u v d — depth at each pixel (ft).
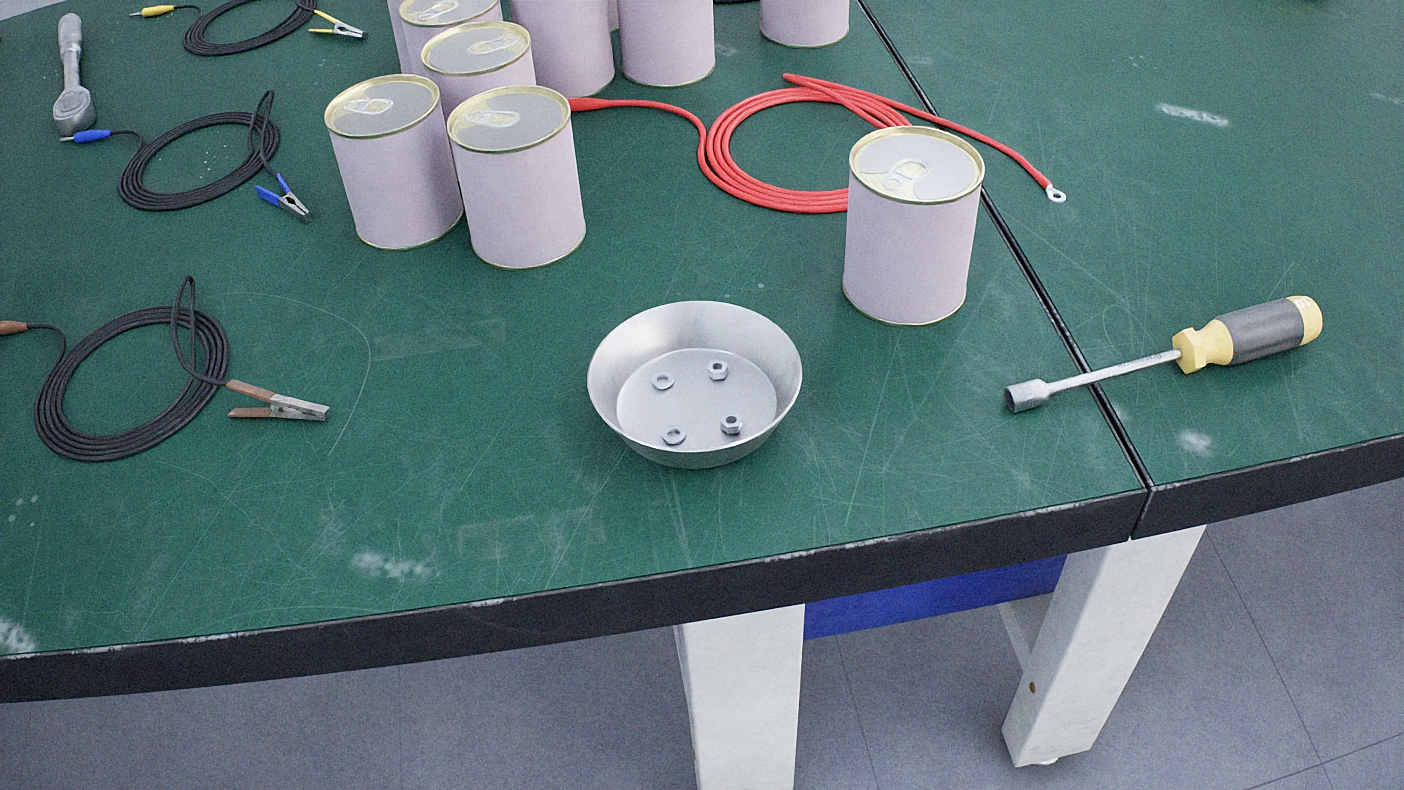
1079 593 3.247
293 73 2.912
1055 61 2.815
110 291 2.265
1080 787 4.061
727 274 2.216
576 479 1.854
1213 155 2.502
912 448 1.881
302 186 2.504
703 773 3.549
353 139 2.104
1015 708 3.969
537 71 2.661
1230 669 4.380
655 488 1.836
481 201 2.133
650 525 1.783
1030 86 2.720
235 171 2.554
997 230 2.298
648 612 1.775
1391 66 2.880
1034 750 3.959
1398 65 2.888
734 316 1.984
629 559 1.737
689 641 2.929
